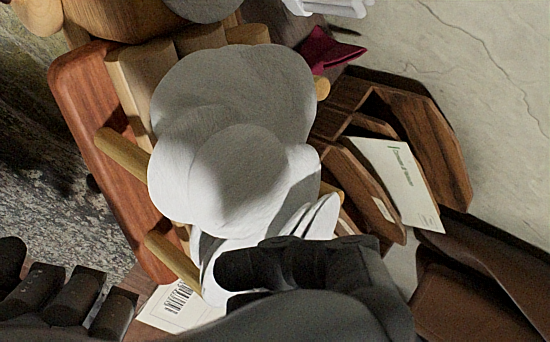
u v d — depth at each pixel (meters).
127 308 0.240
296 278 0.145
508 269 0.583
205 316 0.512
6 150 0.308
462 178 0.541
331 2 0.370
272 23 0.435
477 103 0.437
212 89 0.200
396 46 0.446
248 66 0.206
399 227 0.577
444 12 0.362
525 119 0.406
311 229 0.244
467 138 0.504
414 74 0.467
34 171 0.327
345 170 0.517
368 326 0.084
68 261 0.372
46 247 0.354
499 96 0.405
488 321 0.588
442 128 0.472
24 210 0.332
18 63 0.294
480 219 0.663
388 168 0.521
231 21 0.241
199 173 0.197
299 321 0.078
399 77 0.491
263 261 0.150
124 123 0.248
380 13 0.418
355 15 0.366
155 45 0.199
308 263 0.142
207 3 0.195
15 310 0.201
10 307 0.200
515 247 0.662
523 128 0.419
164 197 0.196
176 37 0.209
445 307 0.626
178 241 0.304
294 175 0.248
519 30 0.324
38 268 0.244
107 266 0.401
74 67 0.218
